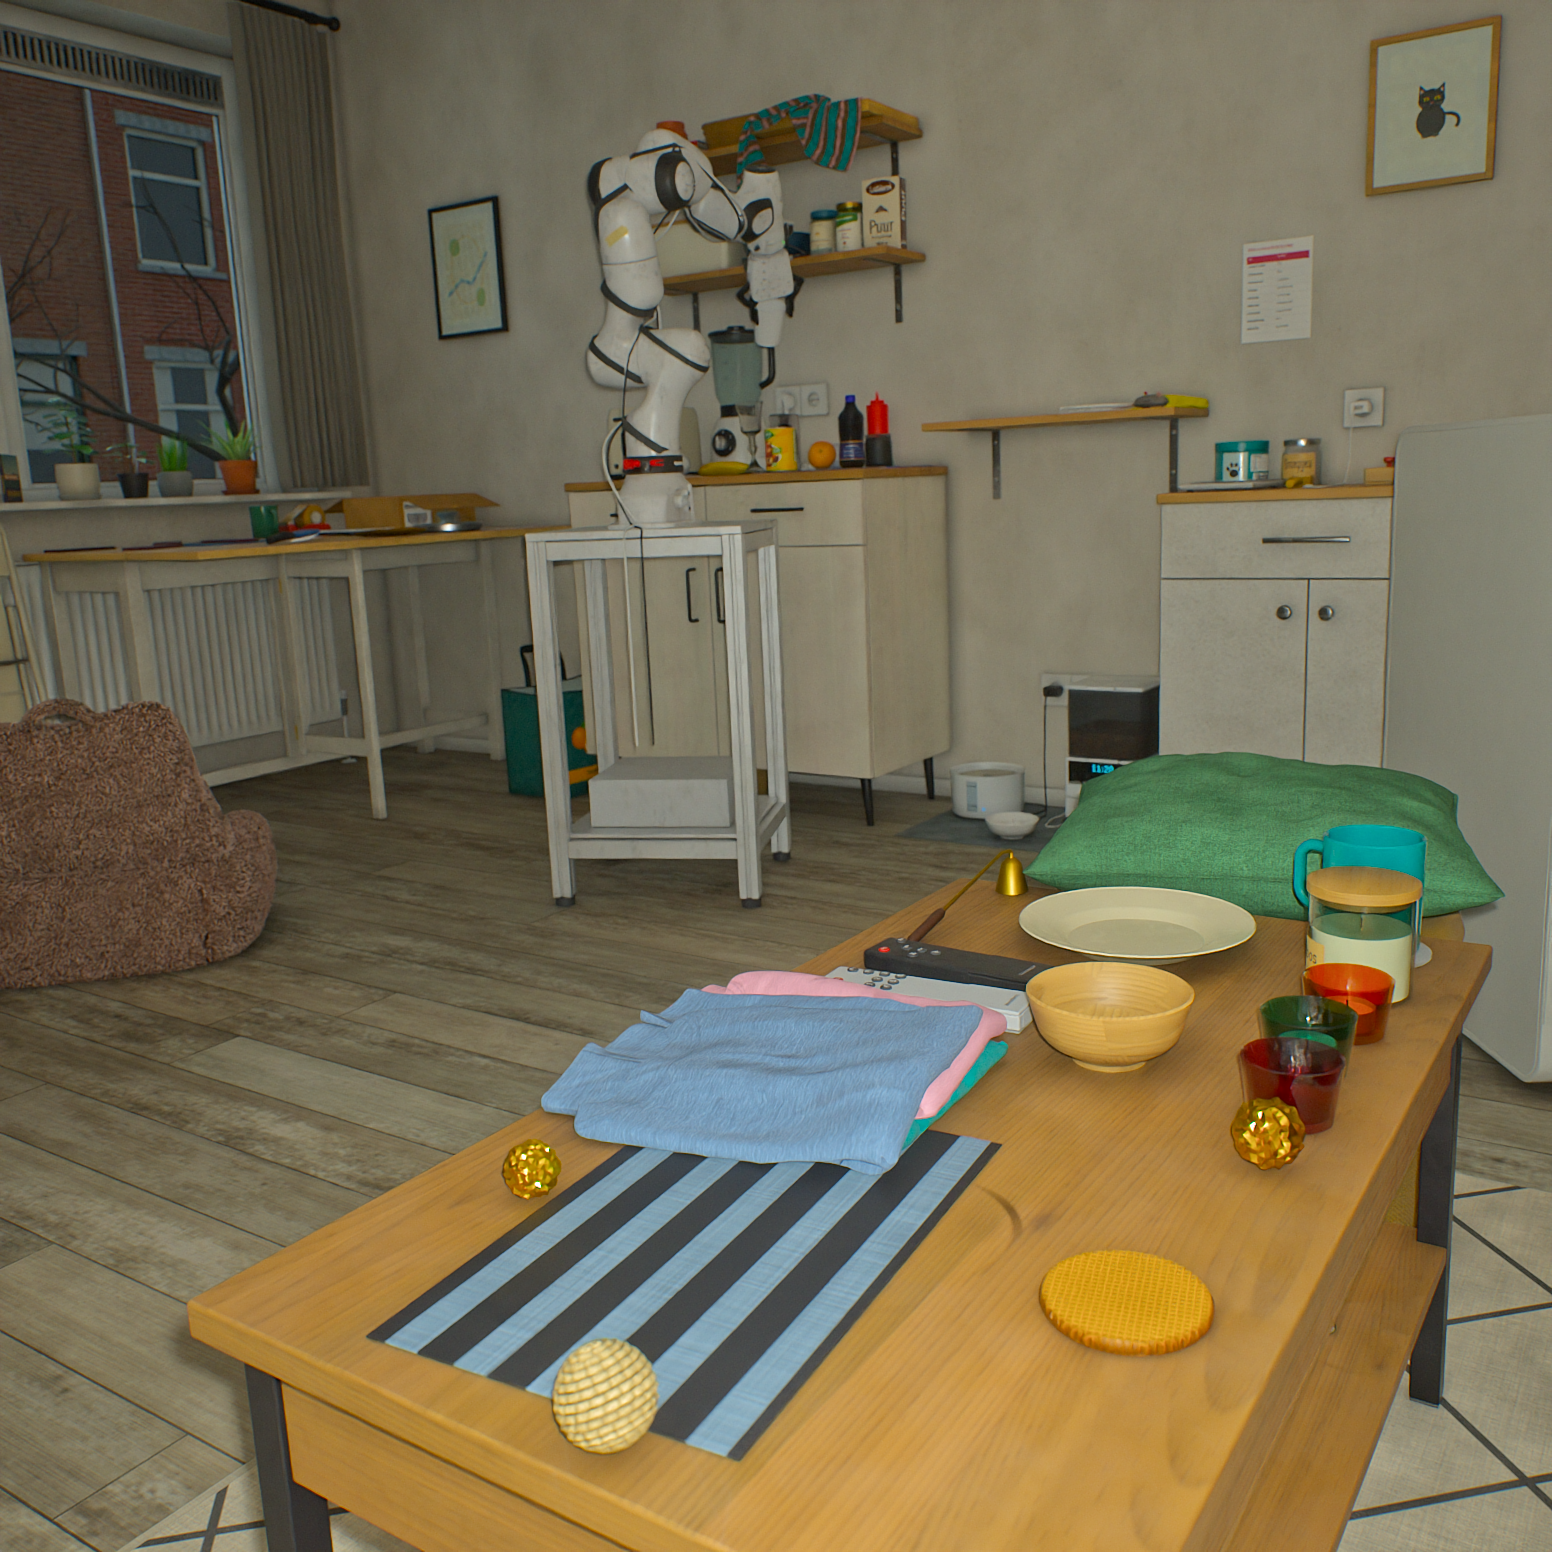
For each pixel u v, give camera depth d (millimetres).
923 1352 676
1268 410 3173
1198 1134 885
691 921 2798
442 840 3551
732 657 2767
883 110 3351
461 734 4800
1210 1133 885
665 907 2899
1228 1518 693
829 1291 727
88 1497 1233
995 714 3684
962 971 1151
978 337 3519
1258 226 3113
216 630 4196
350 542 3616
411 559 4258
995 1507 572
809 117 3363
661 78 3885
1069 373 3408
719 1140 877
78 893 2549
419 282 4521
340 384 4547
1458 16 2835
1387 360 3021
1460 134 2861
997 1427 620
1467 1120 1818
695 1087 929
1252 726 2930
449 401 4545
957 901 1393
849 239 3484
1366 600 2763
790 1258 760
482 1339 699
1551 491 1761
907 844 3316
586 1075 972
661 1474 600
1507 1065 1932
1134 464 3362
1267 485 2931
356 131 4551
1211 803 1427
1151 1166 847
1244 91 3078
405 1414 657
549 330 4265
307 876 3263
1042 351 3435
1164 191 3209
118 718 2517
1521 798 1865
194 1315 745
